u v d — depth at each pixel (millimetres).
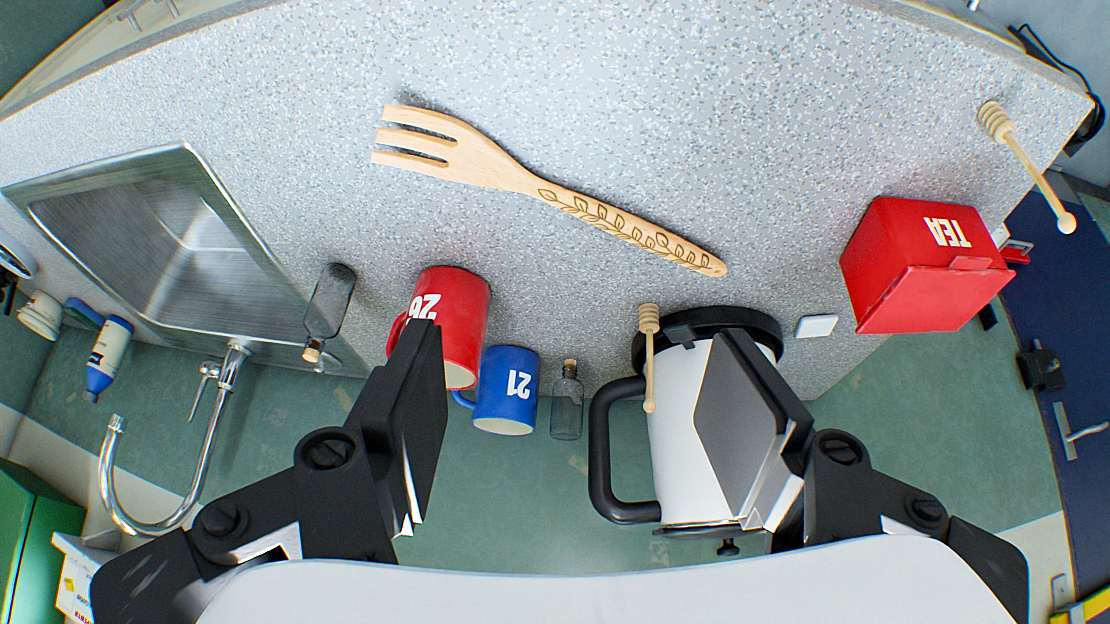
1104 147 894
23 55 528
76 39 657
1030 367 623
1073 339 671
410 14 212
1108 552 384
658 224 347
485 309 420
